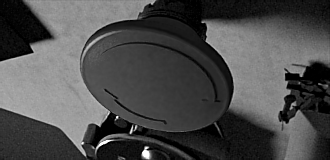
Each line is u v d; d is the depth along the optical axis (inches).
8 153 5.98
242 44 13.64
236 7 13.02
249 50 13.71
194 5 12.92
